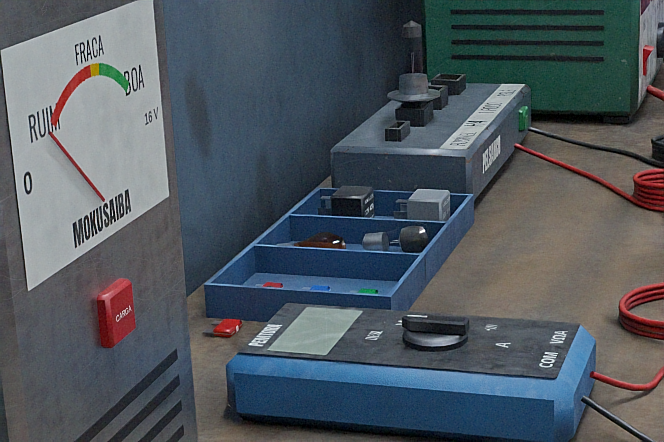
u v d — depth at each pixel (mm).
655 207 1078
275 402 747
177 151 956
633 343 839
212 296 907
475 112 1192
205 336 882
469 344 748
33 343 519
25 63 503
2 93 491
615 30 1309
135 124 587
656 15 1440
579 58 1326
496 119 1171
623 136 1297
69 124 535
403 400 723
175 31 944
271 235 1007
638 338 846
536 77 1344
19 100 501
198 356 852
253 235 1094
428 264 951
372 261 952
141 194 595
